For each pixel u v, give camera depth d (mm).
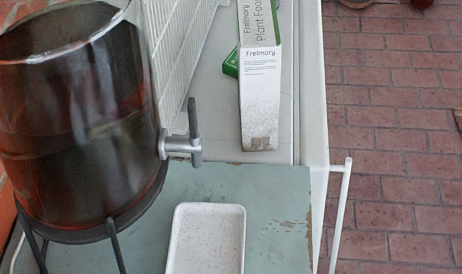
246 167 843
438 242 1767
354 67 2328
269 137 870
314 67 1024
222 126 930
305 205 793
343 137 2076
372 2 2624
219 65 1032
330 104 2187
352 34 2473
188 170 844
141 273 733
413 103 2178
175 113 911
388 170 1964
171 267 731
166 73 840
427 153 2011
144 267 738
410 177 1943
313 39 1077
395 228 1807
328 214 1854
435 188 1906
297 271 726
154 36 768
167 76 844
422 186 1913
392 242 1774
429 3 2548
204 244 753
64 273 737
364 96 2214
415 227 1810
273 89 808
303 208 790
